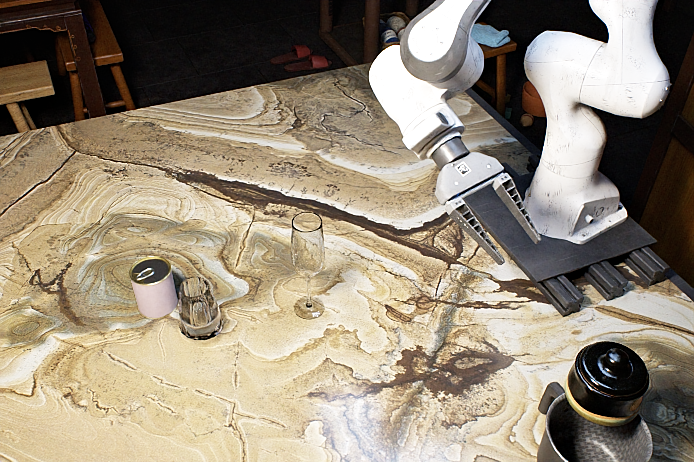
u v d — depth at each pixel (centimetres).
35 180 161.1
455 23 99.7
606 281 133.9
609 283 133.4
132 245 145.2
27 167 164.7
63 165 165.5
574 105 127.7
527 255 138.0
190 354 124.2
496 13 417.1
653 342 127.9
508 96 337.9
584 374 99.7
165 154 169.5
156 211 153.5
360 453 110.1
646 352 126.2
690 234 201.6
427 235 149.0
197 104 186.8
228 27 397.5
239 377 120.7
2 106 331.3
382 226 150.9
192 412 115.3
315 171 165.3
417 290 136.8
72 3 248.0
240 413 115.3
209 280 138.0
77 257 142.2
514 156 171.2
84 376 120.3
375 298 135.1
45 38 383.8
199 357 123.8
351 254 144.2
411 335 128.3
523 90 331.3
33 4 241.3
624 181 295.0
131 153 169.6
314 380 120.4
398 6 422.3
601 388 97.8
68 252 143.3
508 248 139.5
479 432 113.3
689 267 203.8
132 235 147.5
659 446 111.9
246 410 115.7
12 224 149.5
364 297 135.2
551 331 129.5
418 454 110.2
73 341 126.0
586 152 129.9
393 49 113.1
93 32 289.1
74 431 112.3
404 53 103.0
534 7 424.5
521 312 132.9
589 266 137.4
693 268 202.0
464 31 99.8
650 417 115.9
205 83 350.2
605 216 145.3
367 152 171.5
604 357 101.1
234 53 374.3
